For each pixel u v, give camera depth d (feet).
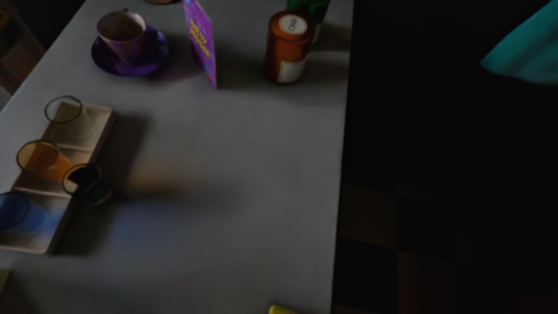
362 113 3.659
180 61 1.817
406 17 2.439
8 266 1.209
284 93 1.809
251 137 1.637
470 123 3.464
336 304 4.098
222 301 1.252
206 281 1.279
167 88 1.713
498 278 4.207
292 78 1.788
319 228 1.452
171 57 1.822
